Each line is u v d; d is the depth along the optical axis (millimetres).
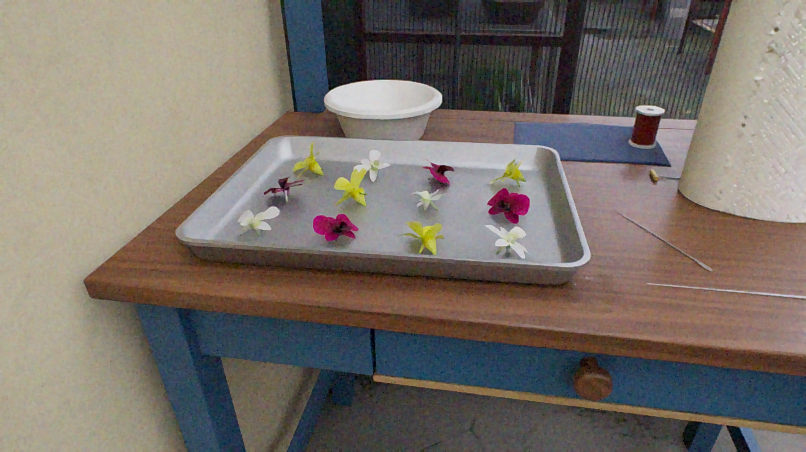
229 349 517
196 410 558
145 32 528
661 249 478
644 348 379
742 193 520
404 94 786
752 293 418
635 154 677
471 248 478
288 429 1045
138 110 527
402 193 580
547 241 488
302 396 1117
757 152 496
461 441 1141
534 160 632
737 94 489
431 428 1171
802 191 500
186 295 431
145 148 542
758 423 451
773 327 384
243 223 482
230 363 771
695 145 547
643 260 462
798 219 516
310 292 425
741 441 926
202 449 596
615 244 486
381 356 486
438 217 530
